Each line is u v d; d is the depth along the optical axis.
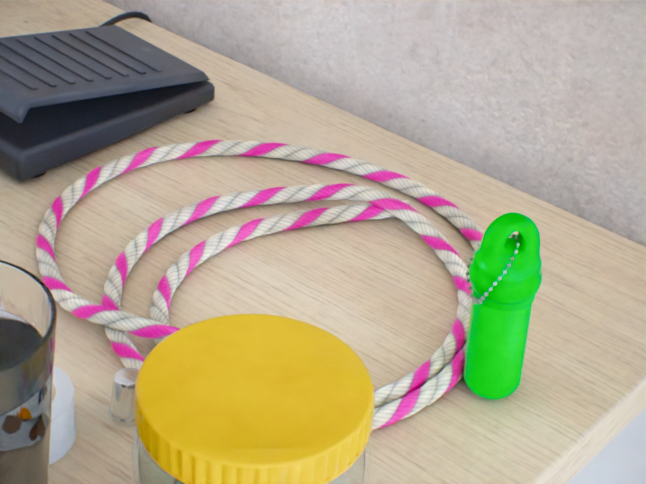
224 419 0.565
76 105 0.892
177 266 0.778
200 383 0.582
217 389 0.579
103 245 0.806
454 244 0.827
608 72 0.848
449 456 0.680
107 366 0.720
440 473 0.670
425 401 0.701
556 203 0.913
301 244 0.818
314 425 0.565
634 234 0.883
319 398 0.578
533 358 0.745
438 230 0.838
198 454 0.547
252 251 0.810
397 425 0.696
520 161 0.918
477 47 0.903
